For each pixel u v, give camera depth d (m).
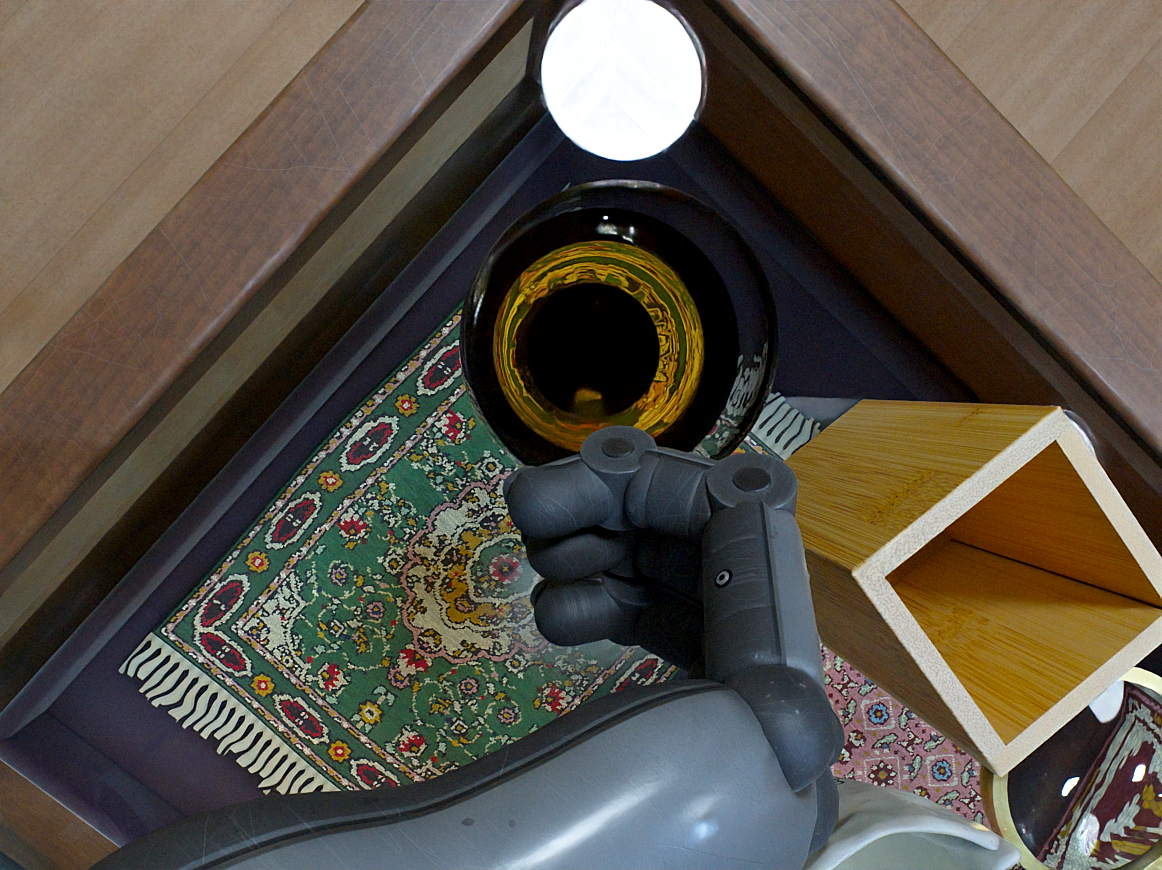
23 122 1.097
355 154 0.291
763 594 0.130
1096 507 0.217
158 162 1.121
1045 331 0.329
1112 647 0.221
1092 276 0.329
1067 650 0.231
